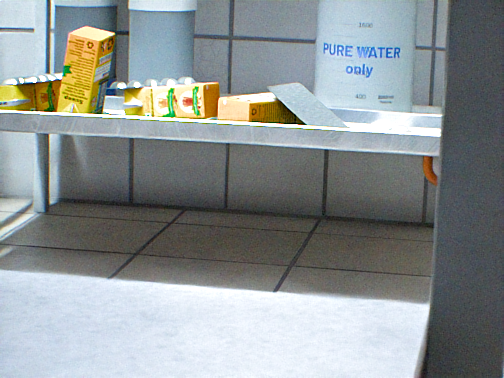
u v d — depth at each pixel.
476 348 0.698
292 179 1.959
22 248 1.724
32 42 1.950
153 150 1.972
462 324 0.696
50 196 2.010
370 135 1.443
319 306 0.726
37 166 1.911
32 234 1.801
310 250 1.784
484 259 0.685
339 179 1.951
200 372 0.613
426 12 1.873
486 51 0.657
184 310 0.706
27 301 0.707
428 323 0.699
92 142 1.980
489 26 0.654
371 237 1.877
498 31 0.654
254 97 1.512
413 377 0.621
